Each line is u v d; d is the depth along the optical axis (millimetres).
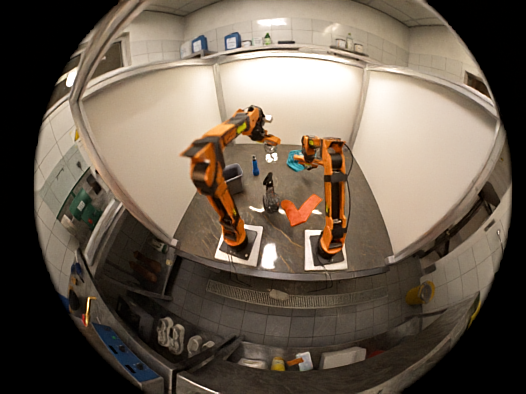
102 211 456
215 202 420
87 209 304
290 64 734
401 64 794
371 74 606
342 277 466
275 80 839
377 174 738
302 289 978
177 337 421
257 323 769
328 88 822
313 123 1057
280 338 666
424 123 301
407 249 369
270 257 555
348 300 841
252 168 993
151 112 392
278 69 773
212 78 785
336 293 911
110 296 352
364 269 469
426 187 331
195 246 580
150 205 462
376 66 486
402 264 937
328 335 637
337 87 800
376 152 742
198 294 910
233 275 1078
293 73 783
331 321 730
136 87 262
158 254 963
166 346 337
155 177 490
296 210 724
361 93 771
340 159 427
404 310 562
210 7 579
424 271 749
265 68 774
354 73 682
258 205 759
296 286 1002
